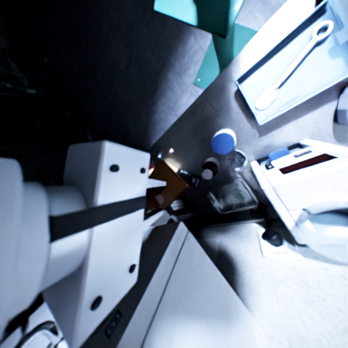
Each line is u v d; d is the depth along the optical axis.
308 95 0.245
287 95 0.259
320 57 0.219
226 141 0.282
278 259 0.272
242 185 0.410
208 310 0.160
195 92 1.153
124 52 1.342
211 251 0.401
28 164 2.574
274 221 0.357
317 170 0.180
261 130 0.323
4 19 2.043
